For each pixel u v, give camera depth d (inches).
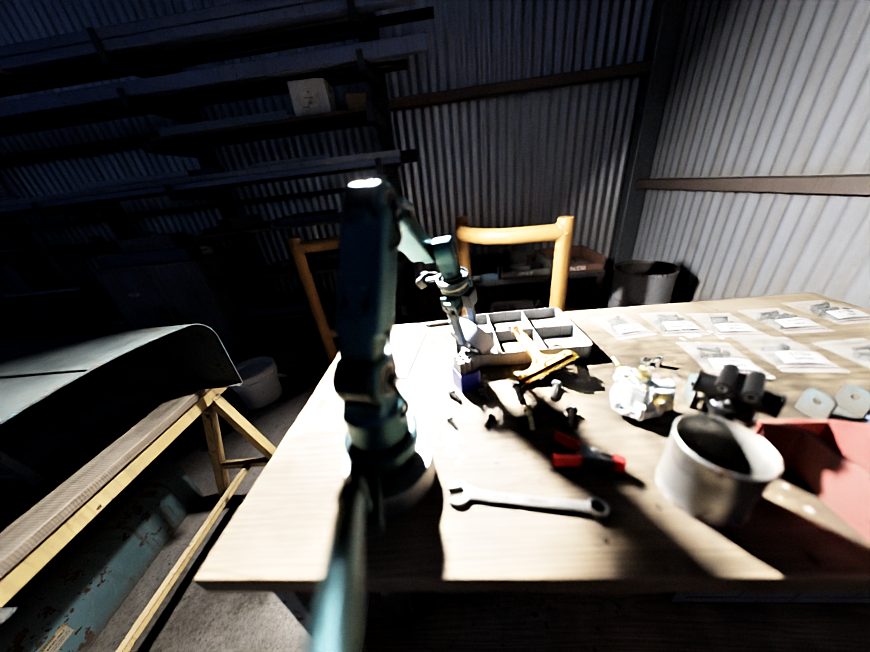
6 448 74.01
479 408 23.04
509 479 17.40
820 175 48.98
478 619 27.96
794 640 24.67
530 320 35.55
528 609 28.21
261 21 62.34
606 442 18.99
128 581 42.15
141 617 32.28
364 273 13.62
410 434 16.27
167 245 94.60
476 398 24.15
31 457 70.07
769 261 59.15
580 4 77.36
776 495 15.03
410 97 84.63
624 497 15.76
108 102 71.83
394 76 85.77
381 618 28.78
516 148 93.04
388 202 13.65
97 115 79.51
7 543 23.17
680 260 82.60
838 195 47.89
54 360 26.45
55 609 34.65
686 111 76.28
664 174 85.80
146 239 93.71
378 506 13.26
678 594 26.54
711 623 26.07
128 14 81.27
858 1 43.81
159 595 33.98
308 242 70.09
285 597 18.32
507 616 27.93
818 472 14.65
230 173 77.03
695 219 76.68
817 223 50.83
